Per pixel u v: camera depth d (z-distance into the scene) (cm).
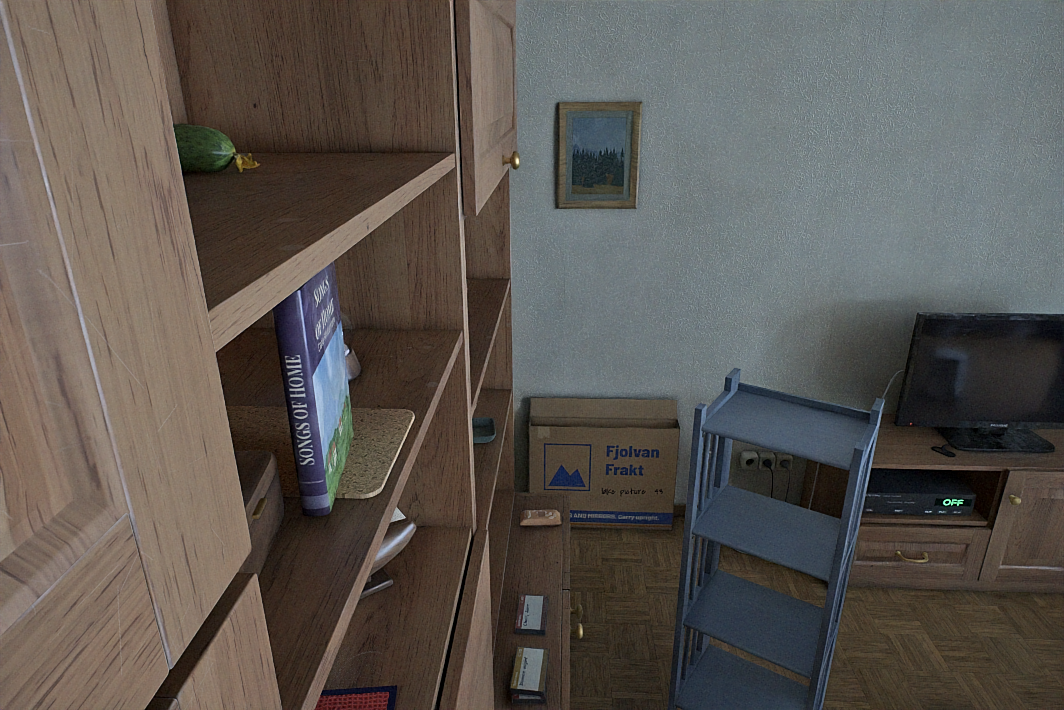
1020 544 247.8
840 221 257.7
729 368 281.9
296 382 50.3
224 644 24.8
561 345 282.5
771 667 228.8
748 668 215.6
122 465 18.9
